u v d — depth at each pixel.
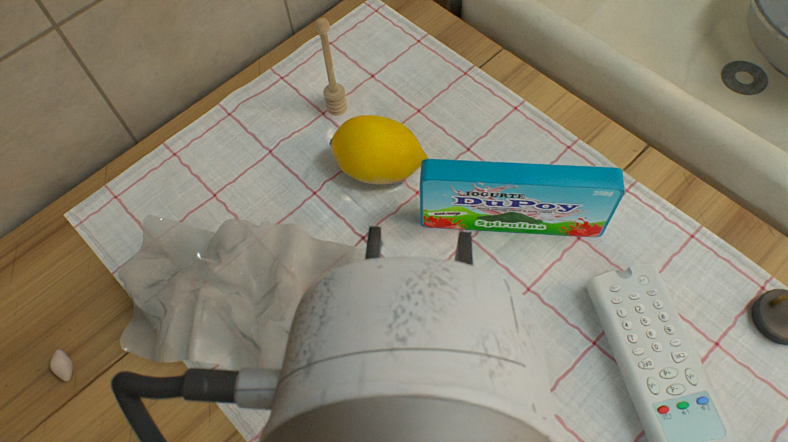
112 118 0.567
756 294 0.482
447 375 0.145
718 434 0.412
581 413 0.442
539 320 0.482
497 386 0.147
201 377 0.168
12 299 0.520
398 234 0.523
